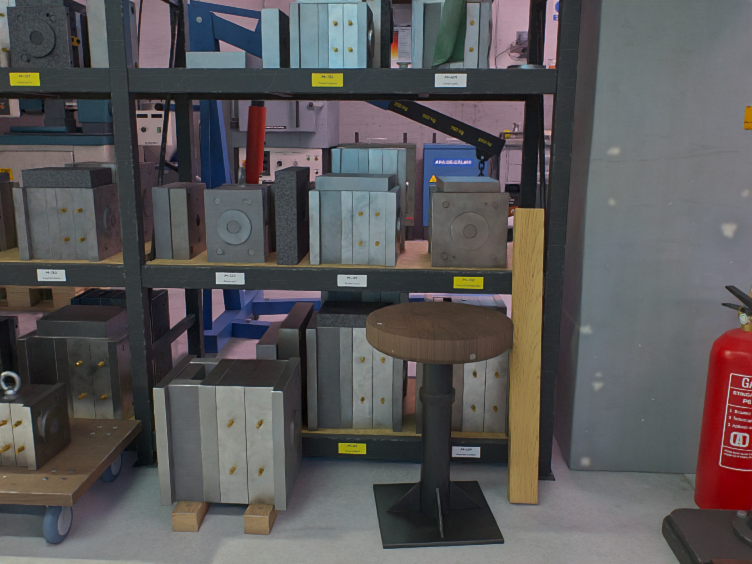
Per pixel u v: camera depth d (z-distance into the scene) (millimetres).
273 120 5060
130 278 1860
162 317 2314
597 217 1806
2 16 2055
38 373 2017
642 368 1887
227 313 2929
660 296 1841
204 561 1544
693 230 1800
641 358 1881
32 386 1719
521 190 2233
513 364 1765
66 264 1871
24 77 1763
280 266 1866
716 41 1699
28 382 1998
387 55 1974
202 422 1646
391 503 1764
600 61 1724
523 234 1754
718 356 1680
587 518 1724
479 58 1730
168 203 1914
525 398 1765
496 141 2786
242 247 1891
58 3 1817
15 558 1550
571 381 1954
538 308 1757
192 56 1827
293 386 1732
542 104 2033
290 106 5032
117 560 1545
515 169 5281
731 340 1667
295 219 1848
